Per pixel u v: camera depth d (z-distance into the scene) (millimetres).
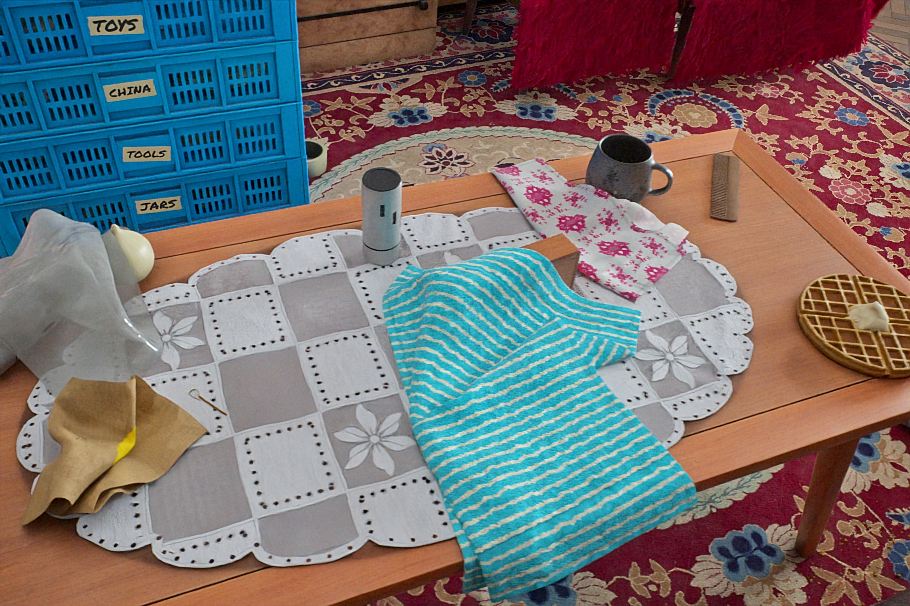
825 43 2500
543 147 2233
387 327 1010
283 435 893
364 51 2458
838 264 1171
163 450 860
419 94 2384
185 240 1109
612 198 1178
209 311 1015
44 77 1377
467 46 2611
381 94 2369
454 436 882
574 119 2346
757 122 2404
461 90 2416
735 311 1086
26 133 1430
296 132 1626
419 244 1132
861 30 2465
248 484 846
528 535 816
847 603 1346
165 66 1447
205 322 1002
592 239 1162
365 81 2414
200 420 899
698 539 1411
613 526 853
